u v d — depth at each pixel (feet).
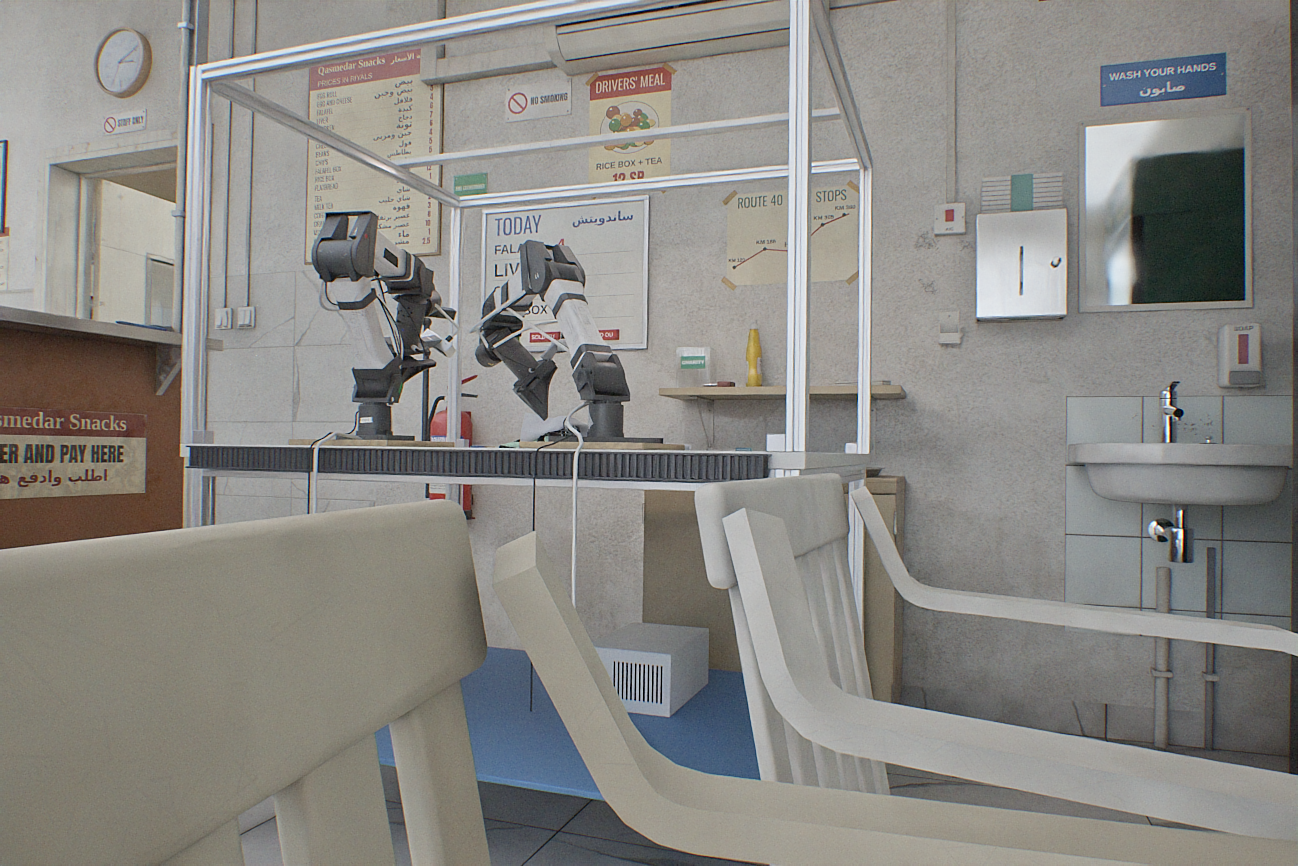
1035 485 8.350
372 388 5.574
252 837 5.804
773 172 7.529
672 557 8.101
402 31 5.096
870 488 7.584
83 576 0.551
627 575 9.714
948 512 8.608
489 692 6.714
